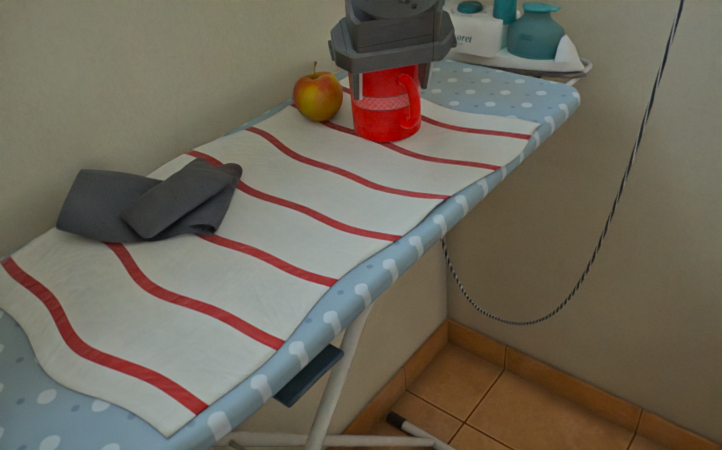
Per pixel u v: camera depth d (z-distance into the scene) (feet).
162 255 1.897
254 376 1.496
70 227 1.917
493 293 4.709
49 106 2.054
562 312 4.374
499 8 2.879
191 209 1.961
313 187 2.144
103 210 1.975
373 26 1.868
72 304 1.744
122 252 1.924
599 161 3.588
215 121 2.621
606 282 4.003
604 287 4.033
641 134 3.038
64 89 2.076
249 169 2.272
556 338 4.543
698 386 3.978
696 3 2.865
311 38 2.913
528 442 4.508
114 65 2.188
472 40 2.934
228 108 2.654
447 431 4.629
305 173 2.222
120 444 1.368
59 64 2.037
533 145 2.335
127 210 1.970
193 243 1.935
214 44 2.493
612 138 3.465
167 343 1.599
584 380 4.588
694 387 4.002
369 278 1.752
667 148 3.301
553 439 4.514
